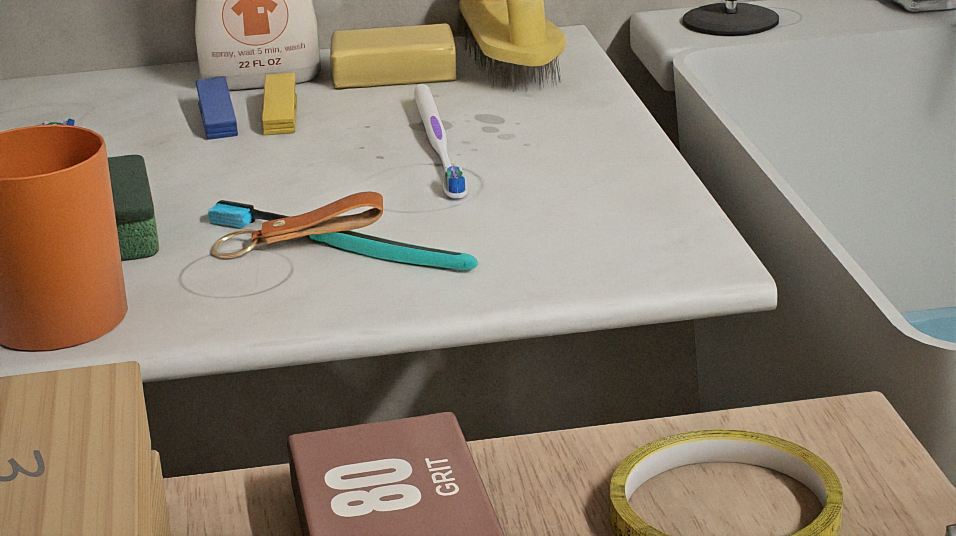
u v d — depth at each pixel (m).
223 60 1.273
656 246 1.000
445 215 1.056
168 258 1.017
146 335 0.927
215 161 1.157
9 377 0.644
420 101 1.206
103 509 0.558
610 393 1.545
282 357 0.918
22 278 0.895
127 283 0.988
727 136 1.144
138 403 0.624
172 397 1.478
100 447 0.594
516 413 1.538
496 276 0.973
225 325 0.934
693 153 1.249
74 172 0.884
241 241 1.035
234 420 1.496
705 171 1.222
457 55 1.339
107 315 0.926
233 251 1.022
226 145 1.184
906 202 1.366
